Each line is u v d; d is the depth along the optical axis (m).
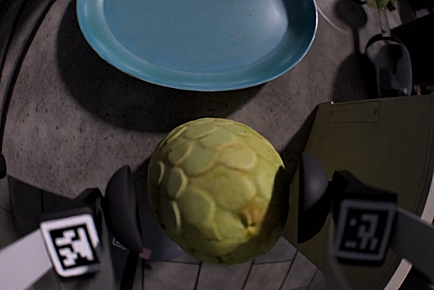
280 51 0.167
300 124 0.190
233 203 0.069
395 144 0.089
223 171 0.073
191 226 0.071
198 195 0.072
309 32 0.156
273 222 0.073
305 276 1.095
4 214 0.634
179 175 0.080
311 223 0.061
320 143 0.170
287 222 0.170
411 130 0.078
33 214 0.698
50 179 0.143
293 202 0.175
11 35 0.100
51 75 0.134
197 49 0.156
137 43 0.144
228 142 0.083
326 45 0.191
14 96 0.124
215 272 0.938
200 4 0.151
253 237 0.070
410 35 0.158
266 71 0.158
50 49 0.130
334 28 0.193
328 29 0.191
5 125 0.123
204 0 0.151
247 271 0.979
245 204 0.068
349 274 0.084
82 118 0.147
